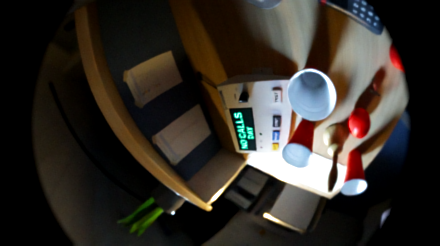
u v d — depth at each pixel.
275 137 0.296
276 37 0.172
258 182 1.604
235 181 1.867
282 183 1.554
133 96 0.314
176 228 1.998
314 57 0.140
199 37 0.310
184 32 0.333
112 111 0.139
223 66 0.334
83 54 0.052
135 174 2.738
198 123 0.559
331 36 0.081
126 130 0.168
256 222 1.146
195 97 0.510
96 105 2.107
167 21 0.292
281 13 0.122
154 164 0.227
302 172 0.335
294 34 0.140
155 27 0.272
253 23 0.181
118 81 0.254
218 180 0.554
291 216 0.567
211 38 0.286
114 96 0.179
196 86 0.498
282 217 0.599
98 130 1.756
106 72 0.159
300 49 0.153
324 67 0.134
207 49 0.327
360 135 0.083
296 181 0.391
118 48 0.207
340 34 0.061
